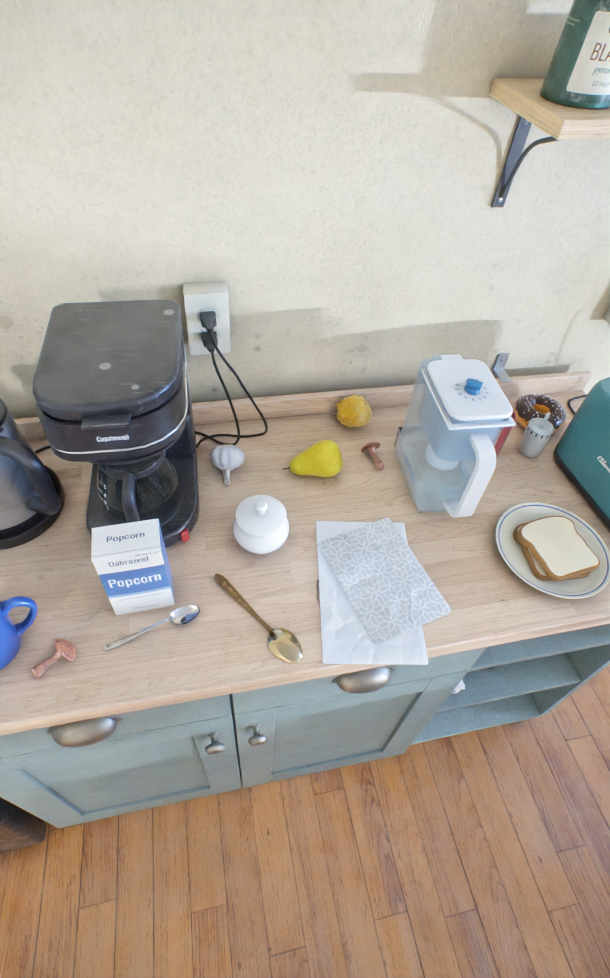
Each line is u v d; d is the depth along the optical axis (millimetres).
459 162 800
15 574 793
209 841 1302
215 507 902
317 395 1043
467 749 1483
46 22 595
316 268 883
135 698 687
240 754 1054
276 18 631
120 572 681
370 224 845
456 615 797
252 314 924
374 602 799
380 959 1183
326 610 786
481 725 1414
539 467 1016
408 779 1423
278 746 1096
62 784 990
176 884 1244
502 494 964
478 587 831
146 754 957
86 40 612
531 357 1139
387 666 831
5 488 763
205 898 1231
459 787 1418
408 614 790
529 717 1437
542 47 711
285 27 639
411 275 930
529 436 998
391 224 852
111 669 709
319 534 877
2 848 1203
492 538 896
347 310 958
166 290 858
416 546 876
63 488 907
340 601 798
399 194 818
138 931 1187
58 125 665
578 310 1066
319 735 1095
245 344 968
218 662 726
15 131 661
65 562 812
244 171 748
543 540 860
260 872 1269
